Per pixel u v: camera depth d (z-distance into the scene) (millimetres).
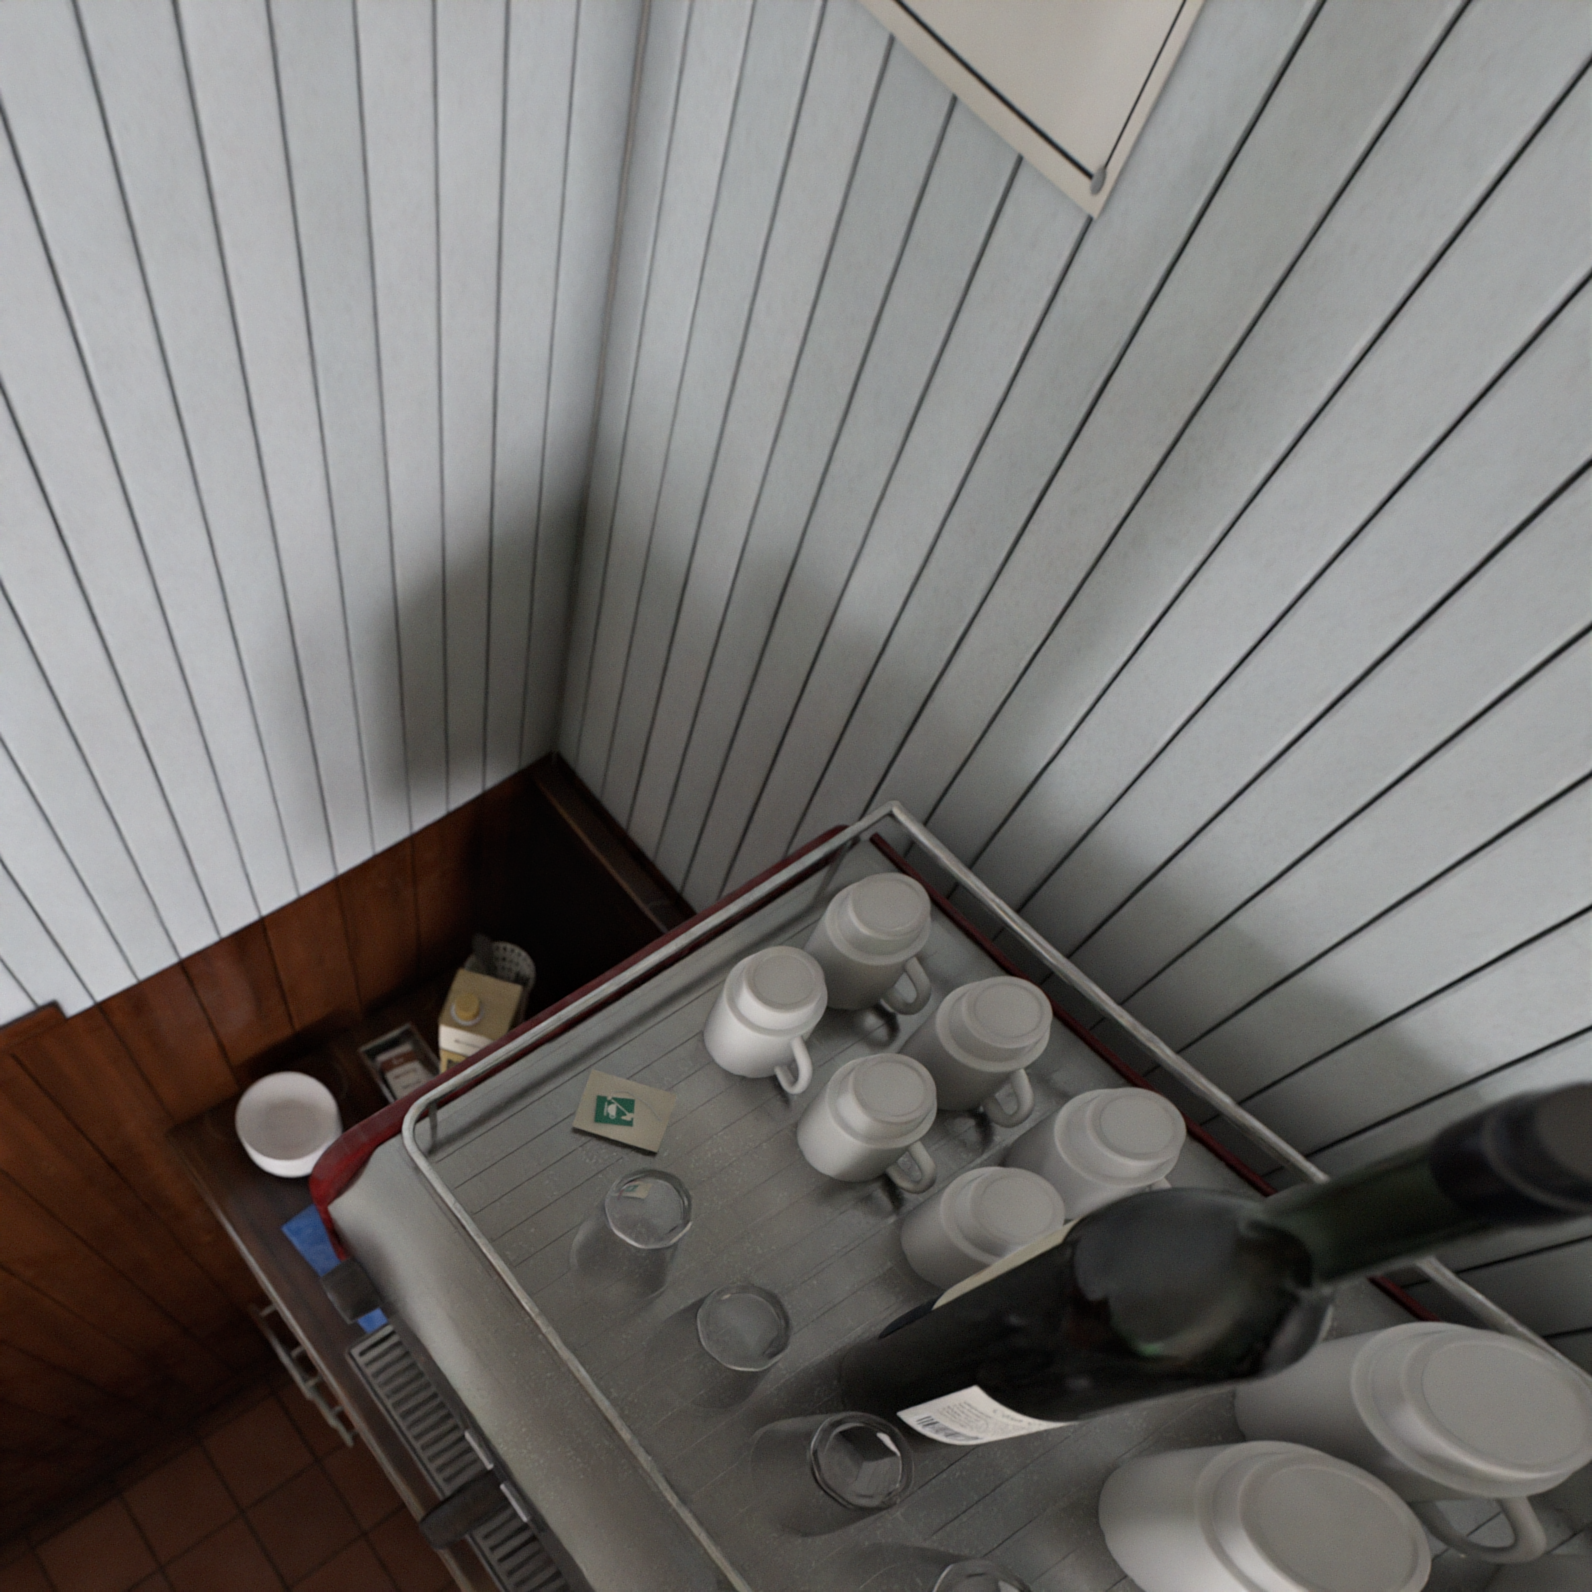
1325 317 417
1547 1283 527
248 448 593
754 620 679
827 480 594
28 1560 1931
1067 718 547
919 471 551
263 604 664
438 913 1044
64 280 501
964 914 658
